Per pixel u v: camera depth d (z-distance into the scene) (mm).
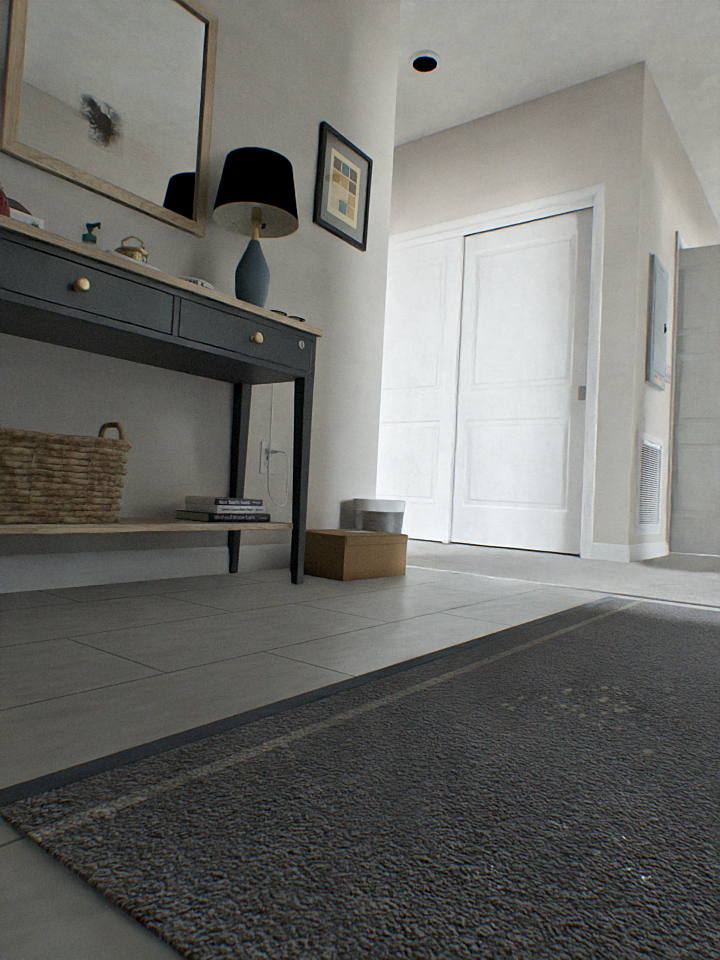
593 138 3677
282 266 2362
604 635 1426
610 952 413
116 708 824
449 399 4158
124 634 1225
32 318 1427
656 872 507
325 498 2579
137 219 1883
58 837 512
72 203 1726
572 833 560
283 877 475
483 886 477
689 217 4537
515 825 569
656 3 3126
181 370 1982
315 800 596
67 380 1724
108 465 1520
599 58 3531
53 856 491
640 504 3618
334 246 2595
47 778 610
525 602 1870
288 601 1681
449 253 4225
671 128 4055
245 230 2164
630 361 3478
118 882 459
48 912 431
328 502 2594
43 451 1399
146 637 1210
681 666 1179
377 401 2849
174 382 1996
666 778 685
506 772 679
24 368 1634
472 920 437
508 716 856
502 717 851
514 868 502
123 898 441
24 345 1633
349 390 2689
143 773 633
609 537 3488
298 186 2422
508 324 3985
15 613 1361
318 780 637
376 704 876
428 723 814
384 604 1711
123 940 408
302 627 1370
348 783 634
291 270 2400
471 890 471
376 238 2821
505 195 3992
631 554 3437
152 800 580
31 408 1650
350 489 2706
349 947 405
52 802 567
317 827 548
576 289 3736
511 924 435
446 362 4188
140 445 1905
